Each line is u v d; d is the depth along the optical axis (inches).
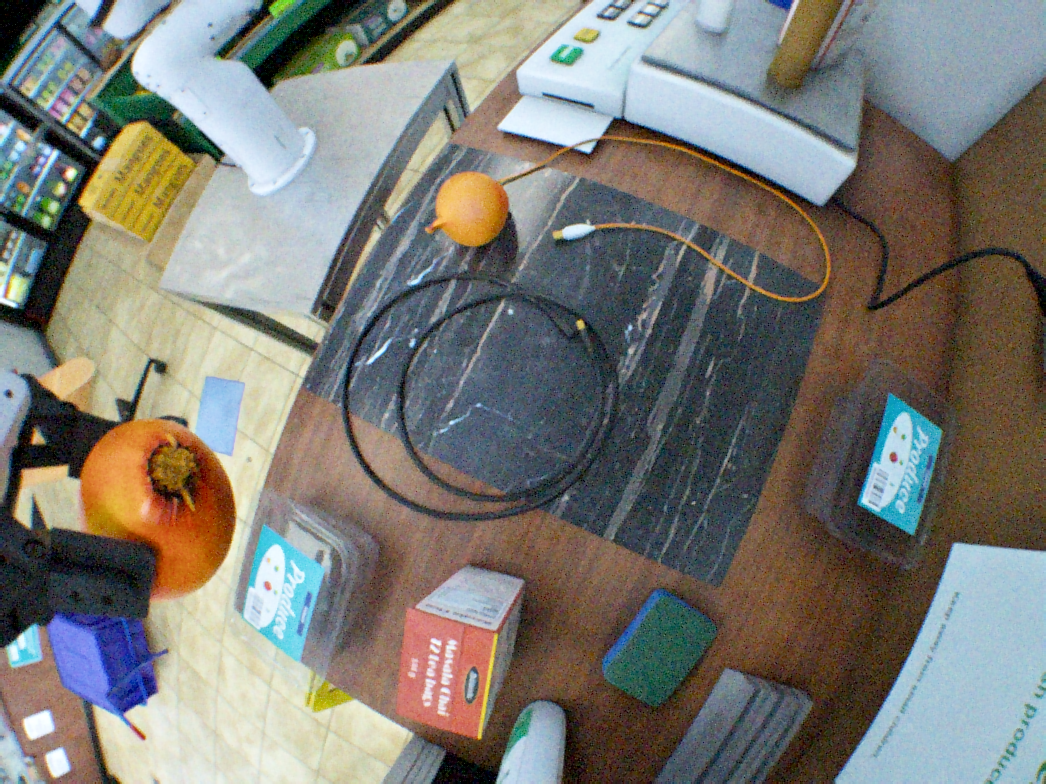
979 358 12.83
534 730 11.78
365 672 14.02
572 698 13.98
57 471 24.15
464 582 12.12
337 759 45.37
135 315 50.82
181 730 44.80
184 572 3.90
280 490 14.54
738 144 13.85
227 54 25.90
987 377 12.11
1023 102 7.93
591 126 15.13
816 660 13.99
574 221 15.20
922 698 6.96
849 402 14.71
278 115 12.68
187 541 3.82
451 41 54.24
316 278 15.39
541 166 15.42
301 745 45.43
